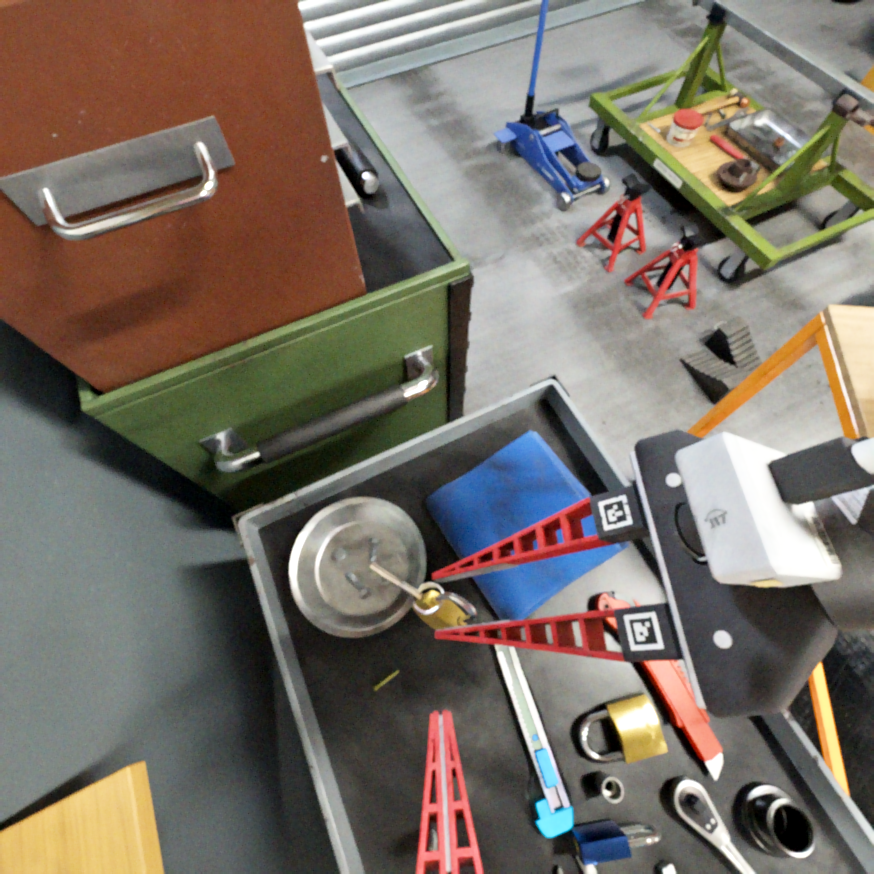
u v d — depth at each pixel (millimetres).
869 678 1186
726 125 1857
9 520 421
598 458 554
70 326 407
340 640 495
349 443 797
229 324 485
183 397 520
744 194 1682
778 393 1550
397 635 496
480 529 525
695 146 1804
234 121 332
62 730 380
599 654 195
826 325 694
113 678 461
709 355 1590
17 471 456
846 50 2423
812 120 2176
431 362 652
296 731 843
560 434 595
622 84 2333
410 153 2133
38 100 278
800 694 1174
